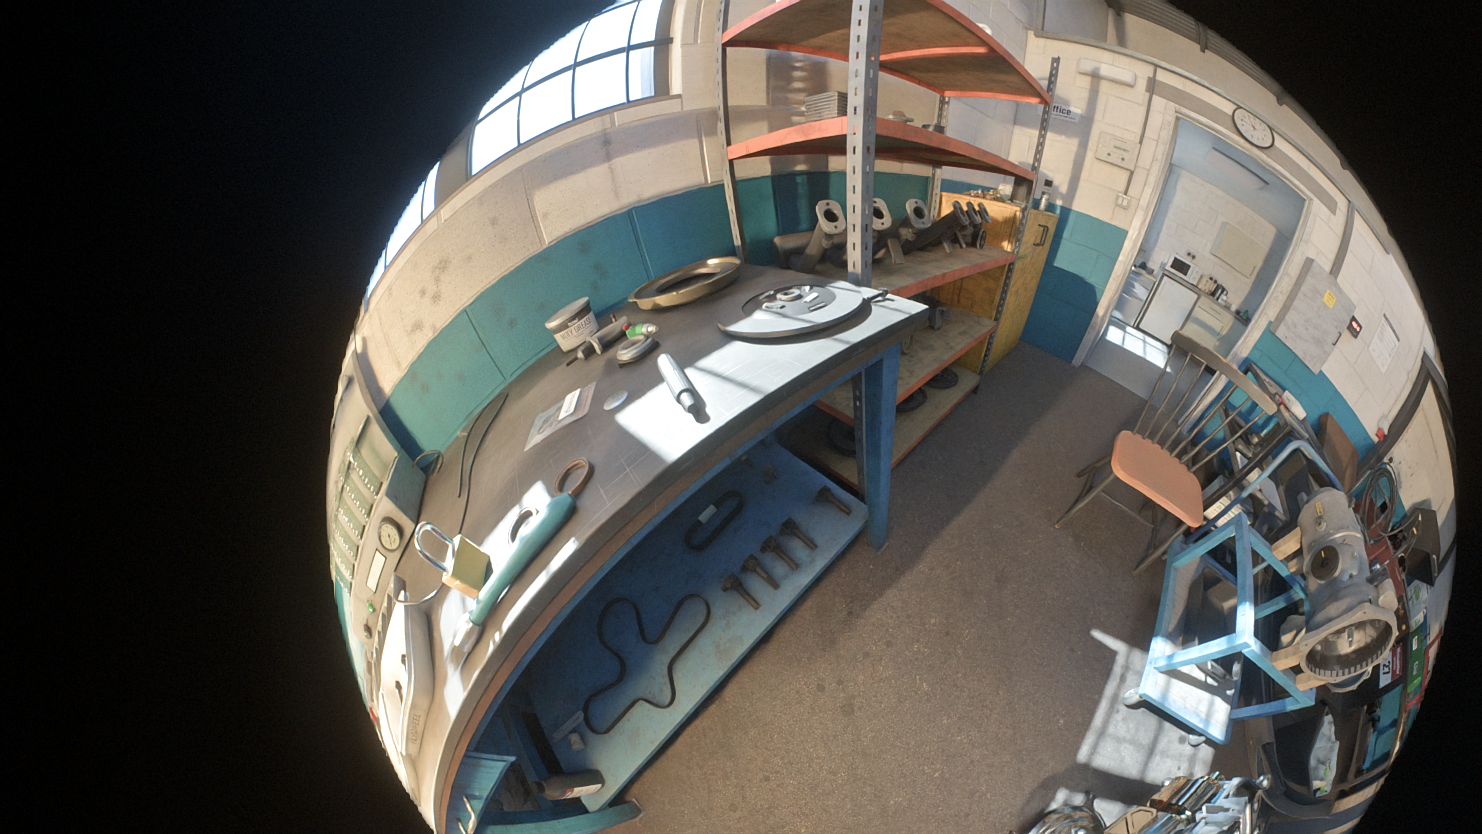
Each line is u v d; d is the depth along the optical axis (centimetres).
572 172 21.7
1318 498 43.9
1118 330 289.3
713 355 35.3
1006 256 104.4
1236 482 92.5
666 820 54.9
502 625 13.6
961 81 52.8
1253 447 110.1
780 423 38.7
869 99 26.4
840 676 91.7
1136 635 100.5
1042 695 89.3
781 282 47.8
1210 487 121.0
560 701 55.5
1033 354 218.7
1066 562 119.0
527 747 40.3
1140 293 269.8
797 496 106.7
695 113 31.7
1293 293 65.0
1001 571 115.9
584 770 45.7
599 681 63.2
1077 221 140.6
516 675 16.4
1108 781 69.2
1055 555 120.7
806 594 106.8
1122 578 115.1
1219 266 205.2
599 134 19.4
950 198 111.5
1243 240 147.9
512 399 32.1
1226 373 67.1
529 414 29.2
